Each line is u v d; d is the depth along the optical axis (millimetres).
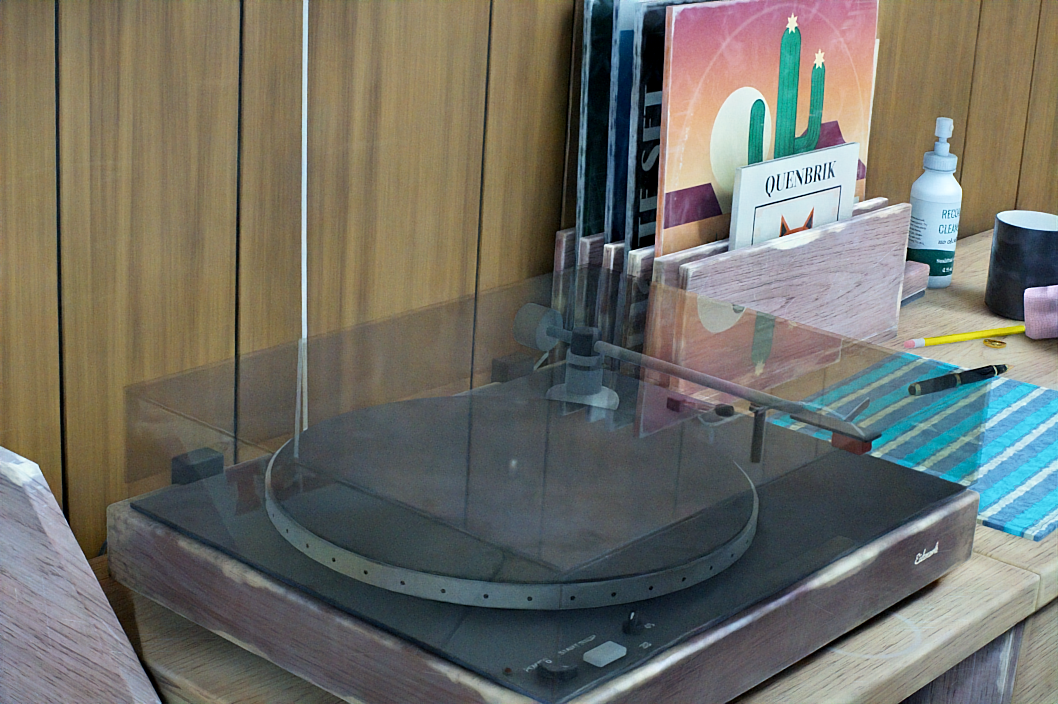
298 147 1361
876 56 1872
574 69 1576
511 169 1547
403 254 1473
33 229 1202
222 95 1295
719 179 1588
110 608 1099
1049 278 1859
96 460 1289
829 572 1125
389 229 1455
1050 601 1361
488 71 1498
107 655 1086
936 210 1940
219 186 1313
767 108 1621
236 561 1090
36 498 1108
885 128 1993
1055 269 1858
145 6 1225
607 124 1582
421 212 1477
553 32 1544
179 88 1264
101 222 1242
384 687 1017
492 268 1559
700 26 1522
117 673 1083
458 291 1534
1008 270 1868
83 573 1101
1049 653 1387
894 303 1779
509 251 1570
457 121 1483
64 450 1268
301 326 1408
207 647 1128
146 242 1276
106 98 1220
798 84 1650
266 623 1073
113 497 1309
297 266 1390
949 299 1936
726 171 1593
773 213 1606
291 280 1389
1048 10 2223
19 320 1211
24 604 1134
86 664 1103
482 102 1499
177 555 1116
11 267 1196
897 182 2041
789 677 1136
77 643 1104
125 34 1219
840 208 1689
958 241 2168
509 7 1496
